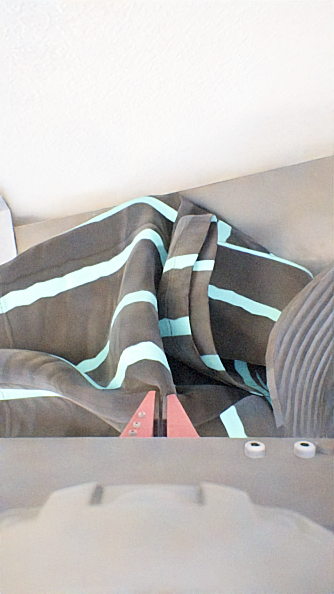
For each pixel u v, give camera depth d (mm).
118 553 54
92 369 301
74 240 327
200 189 345
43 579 51
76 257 326
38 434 289
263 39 261
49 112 274
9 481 132
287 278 301
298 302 223
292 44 269
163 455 146
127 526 61
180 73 269
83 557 54
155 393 235
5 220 340
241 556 56
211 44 256
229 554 56
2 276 319
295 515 78
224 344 287
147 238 302
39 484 131
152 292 271
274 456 146
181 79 274
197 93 286
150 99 282
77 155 312
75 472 136
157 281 310
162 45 250
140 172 343
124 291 278
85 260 326
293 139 350
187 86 279
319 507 122
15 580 52
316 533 72
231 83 285
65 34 232
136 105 284
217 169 361
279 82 294
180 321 269
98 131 296
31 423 293
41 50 237
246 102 303
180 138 319
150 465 140
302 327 228
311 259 326
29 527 65
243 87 291
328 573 59
